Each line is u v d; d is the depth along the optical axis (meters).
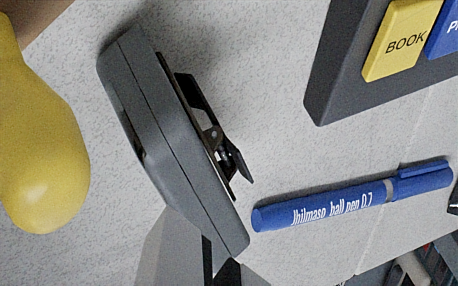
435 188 0.523
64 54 0.324
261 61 0.389
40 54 0.318
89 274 0.400
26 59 0.315
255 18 0.373
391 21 0.378
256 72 0.391
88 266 0.397
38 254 0.373
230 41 0.371
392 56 0.395
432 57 0.416
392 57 0.395
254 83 0.395
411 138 0.500
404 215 0.543
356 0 0.378
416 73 0.432
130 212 0.393
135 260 0.414
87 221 0.380
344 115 0.418
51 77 0.326
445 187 0.532
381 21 0.386
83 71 0.334
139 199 0.392
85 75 0.335
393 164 0.502
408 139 0.498
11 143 0.238
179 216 0.118
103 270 0.405
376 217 0.524
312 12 0.391
